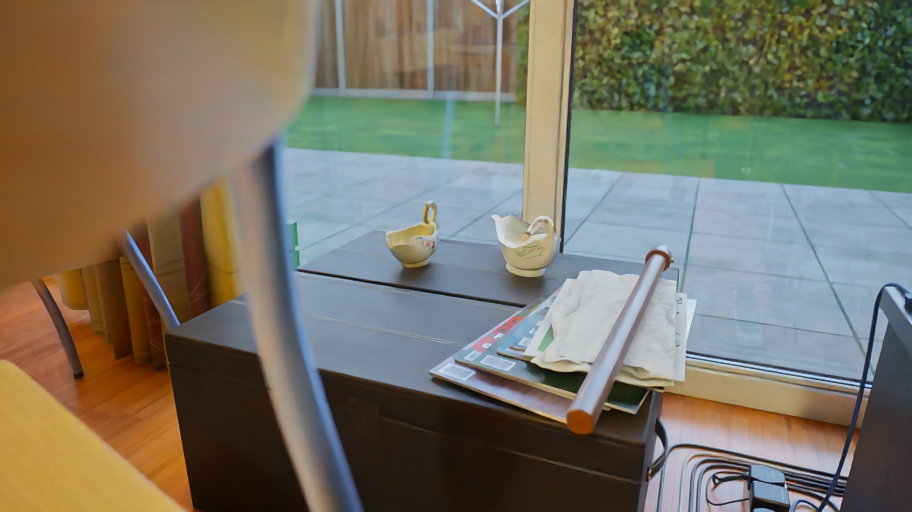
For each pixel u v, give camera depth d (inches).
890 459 25.58
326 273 44.83
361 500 32.51
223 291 53.10
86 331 63.93
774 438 46.25
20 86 3.73
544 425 26.65
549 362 28.33
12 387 17.29
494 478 28.58
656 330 31.01
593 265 46.65
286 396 10.70
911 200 125.82
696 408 50.30
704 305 71.39
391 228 103.12
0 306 70.20
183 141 5.45
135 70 4.61
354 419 30.83
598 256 88.96
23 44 3.67
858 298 73.55
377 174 150.63
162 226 50.83
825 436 46.45
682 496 39.83
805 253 90.69
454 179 144.74
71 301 67.03
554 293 37.84
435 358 32.07
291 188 134.34
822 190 134.87
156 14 4.67
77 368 54.21
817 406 48.07
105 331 59.31
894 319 26.09
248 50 6.25
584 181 143.06
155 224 50.35
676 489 40.77
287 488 34.58
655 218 110.25
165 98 5.05
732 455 44.27
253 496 36.01
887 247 93.78
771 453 44.47
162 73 4.93
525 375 28.66
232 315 37.27
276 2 6.73
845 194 131.00
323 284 42.44
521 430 27.20
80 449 15.38
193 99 5.44
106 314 58.59
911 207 119.74
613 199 124.95
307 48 8.64
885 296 27.71
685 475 42.15
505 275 44.44
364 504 32.51
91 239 4.66
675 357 29.16
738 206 119.59
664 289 36.74
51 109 3.99
